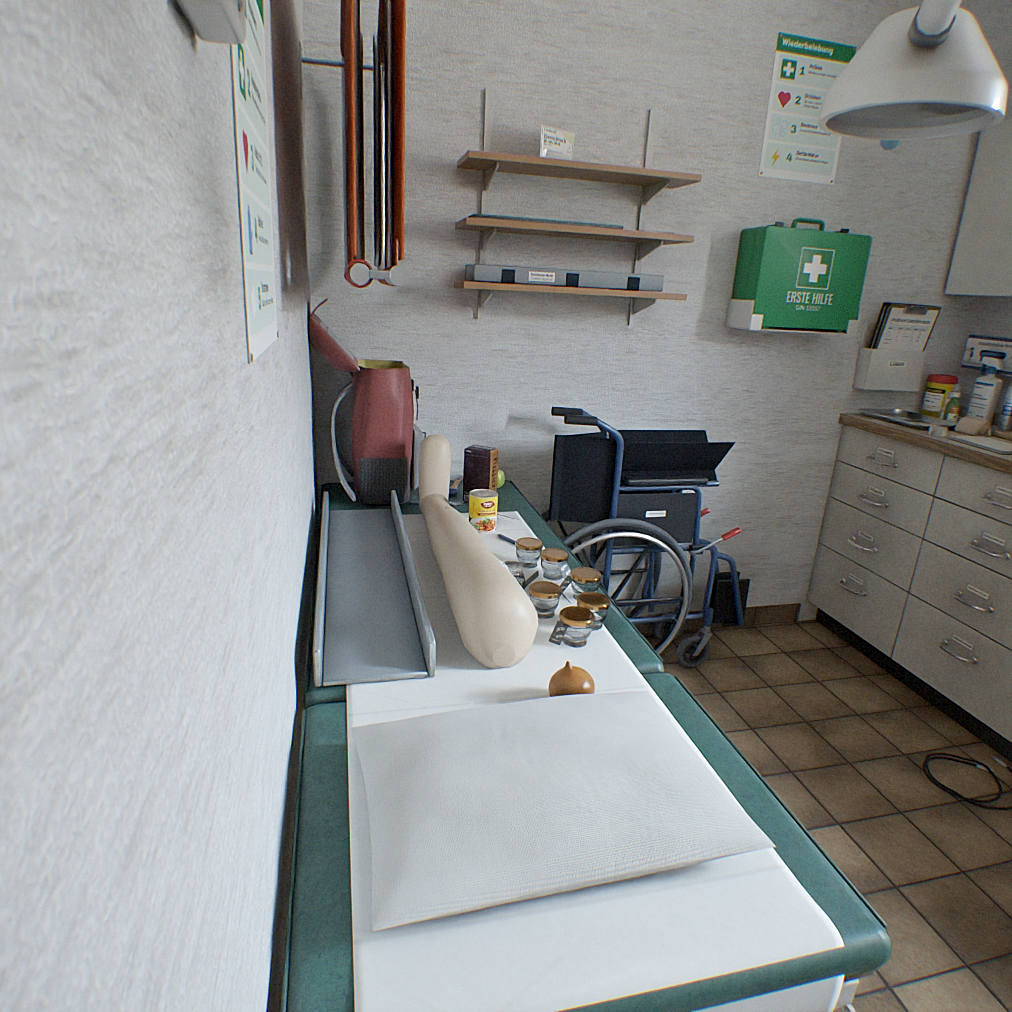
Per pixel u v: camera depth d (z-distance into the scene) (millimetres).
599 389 2283
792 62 2077
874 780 1884
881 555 2381
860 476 2471
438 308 2074
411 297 2045
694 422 2407
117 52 262
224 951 425
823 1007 687
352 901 700
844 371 2486
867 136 550
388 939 660
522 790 742
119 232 264
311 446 1821
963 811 1776
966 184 2356
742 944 668
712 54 2017
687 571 2234
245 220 607
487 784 751
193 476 388
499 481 2163
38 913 178
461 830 701
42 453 192
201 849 375
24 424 181
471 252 2043
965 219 2350
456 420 2201
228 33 388
